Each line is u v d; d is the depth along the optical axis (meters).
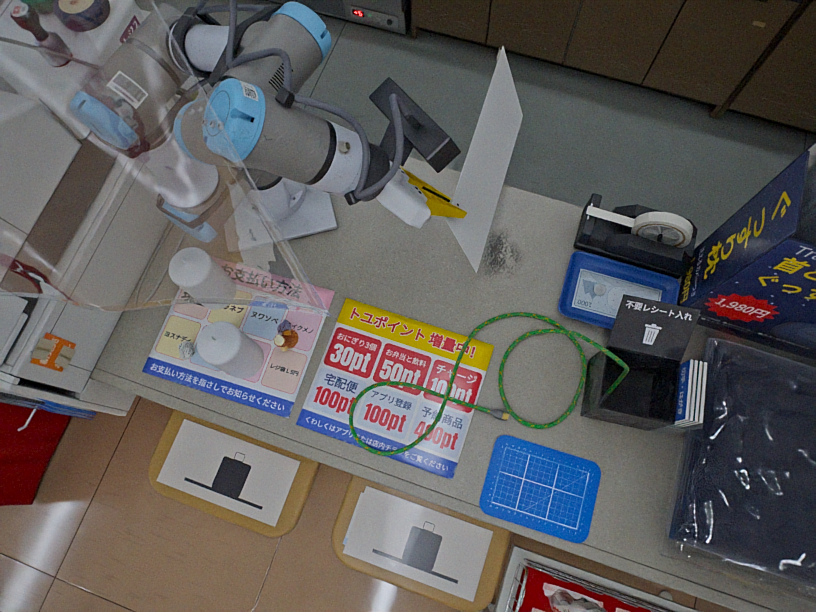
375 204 1.047
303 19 0.529
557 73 2.092
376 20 2.109
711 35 1.690
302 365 0.955
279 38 0.520
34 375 0.828
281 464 1.080
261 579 1.586
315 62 0.550
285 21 0.525
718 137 1.994
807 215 0.659
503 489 0.886
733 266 0.783
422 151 0.503
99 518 1.645
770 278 0.747
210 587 1.583
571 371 0.943
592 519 0.871
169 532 1.630
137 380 0.954
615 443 0.906
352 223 1.036
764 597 0.832
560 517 0.871
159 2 2.242
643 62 1.872
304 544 1.613
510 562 1.052
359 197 0.520
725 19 1.625
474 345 0.959
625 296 0.815
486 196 0.755
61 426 1.686
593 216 0.957
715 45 1.717
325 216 1.029
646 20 1.719
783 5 1.526
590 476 0.889
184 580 1.589
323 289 0.996
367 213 1.041
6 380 0.791
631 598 1.023
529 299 0.983
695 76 1.852
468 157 0.681
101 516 1.647
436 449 0.908
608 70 1.955
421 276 1.001
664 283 0.980
